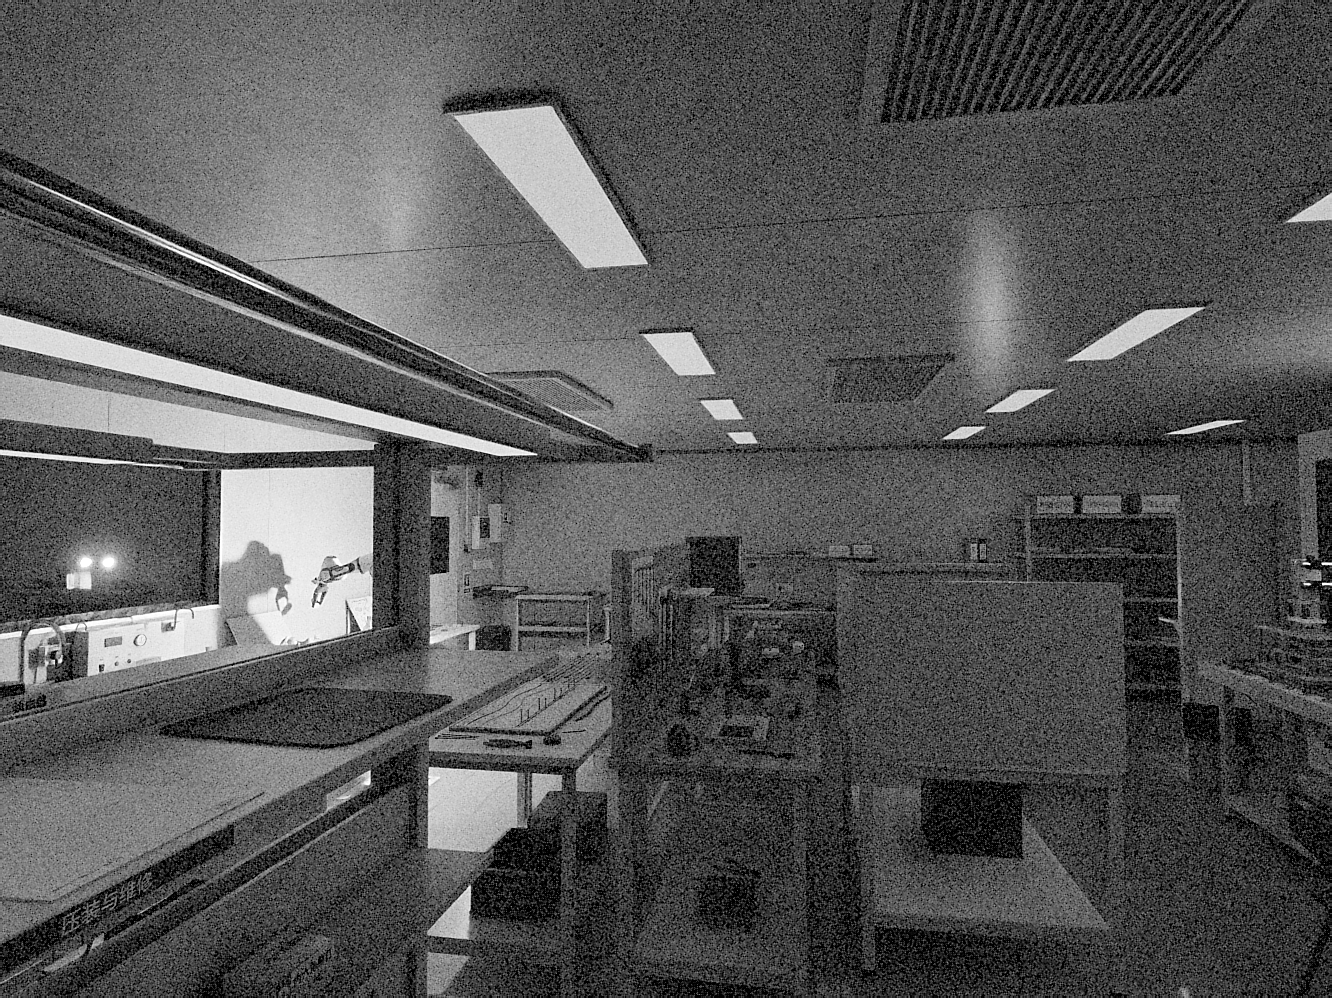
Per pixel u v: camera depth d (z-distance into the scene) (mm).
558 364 3869
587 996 2641
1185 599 5230
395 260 2345
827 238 2175
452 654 1263
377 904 1114
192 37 1272
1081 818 4224
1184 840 3927
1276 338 3367
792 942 2614
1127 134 1598
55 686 876
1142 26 1193
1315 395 4874
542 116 1492
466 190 1857
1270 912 3198
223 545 4536
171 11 1208
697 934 2667
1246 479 7314
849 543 7971
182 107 1485
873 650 2779
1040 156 1693
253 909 947
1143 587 7457
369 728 790
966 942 2975
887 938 3006
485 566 8138
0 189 253
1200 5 1157
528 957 2602
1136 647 7450
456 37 1274
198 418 4358
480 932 2684
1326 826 2270
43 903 432
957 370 4049
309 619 5312
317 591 4942
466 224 2066
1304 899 3308
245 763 686
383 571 1344
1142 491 7488
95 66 1352
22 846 505
